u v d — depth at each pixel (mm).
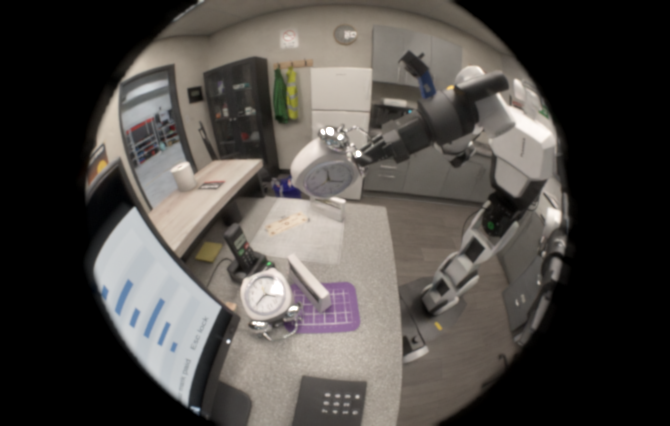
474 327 914
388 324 349
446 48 1181
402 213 2082
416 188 2109
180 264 166
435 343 904
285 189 1801
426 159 1854
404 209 2146
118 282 74
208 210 407
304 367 277
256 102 1931
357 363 282
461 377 614
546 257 124
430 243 1677
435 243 1673
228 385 210
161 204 431
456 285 681
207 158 2436
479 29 684
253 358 282
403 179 2067
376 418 171
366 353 299
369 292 419
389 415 171
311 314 373
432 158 1830
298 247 542
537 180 247
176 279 156
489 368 545
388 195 2318
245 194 765
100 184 60
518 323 663
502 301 1004
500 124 162
